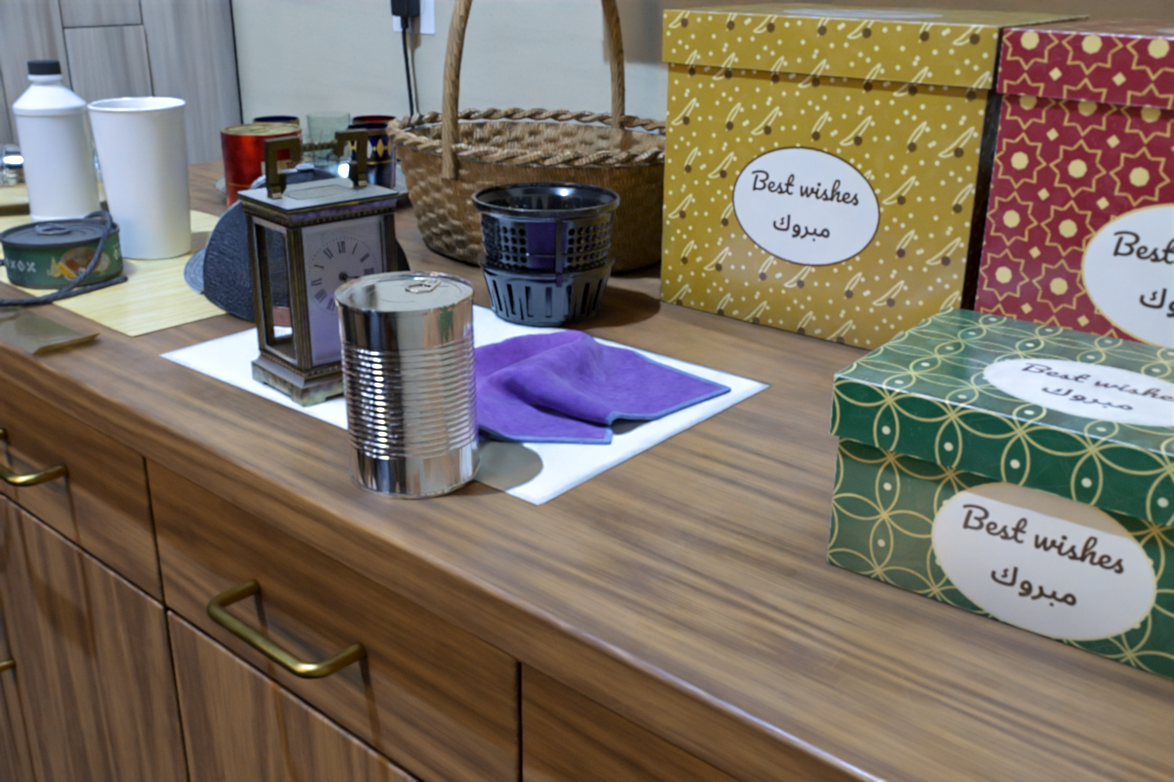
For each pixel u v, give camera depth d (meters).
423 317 0.613
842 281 0.890
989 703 0.478
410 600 0.610
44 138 1.159
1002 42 0.772
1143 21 0.820
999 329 0.614
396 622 0.661
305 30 1.665
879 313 0.878
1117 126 0.712
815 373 0.844
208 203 1.374
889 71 0.818
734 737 0.476
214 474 0.719
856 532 0.569
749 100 0.899
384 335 0.614
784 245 0.914
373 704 0.702
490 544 0.601
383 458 0.641
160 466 0.812
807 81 0.864
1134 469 0.474
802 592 0.558
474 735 0.638
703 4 1.209
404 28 1.496
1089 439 0.483
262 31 1.734
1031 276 0.774
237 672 0.816
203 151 1.797
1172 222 0.703
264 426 0.745
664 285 1.002
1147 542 0.483
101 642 0.975
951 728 0.462
